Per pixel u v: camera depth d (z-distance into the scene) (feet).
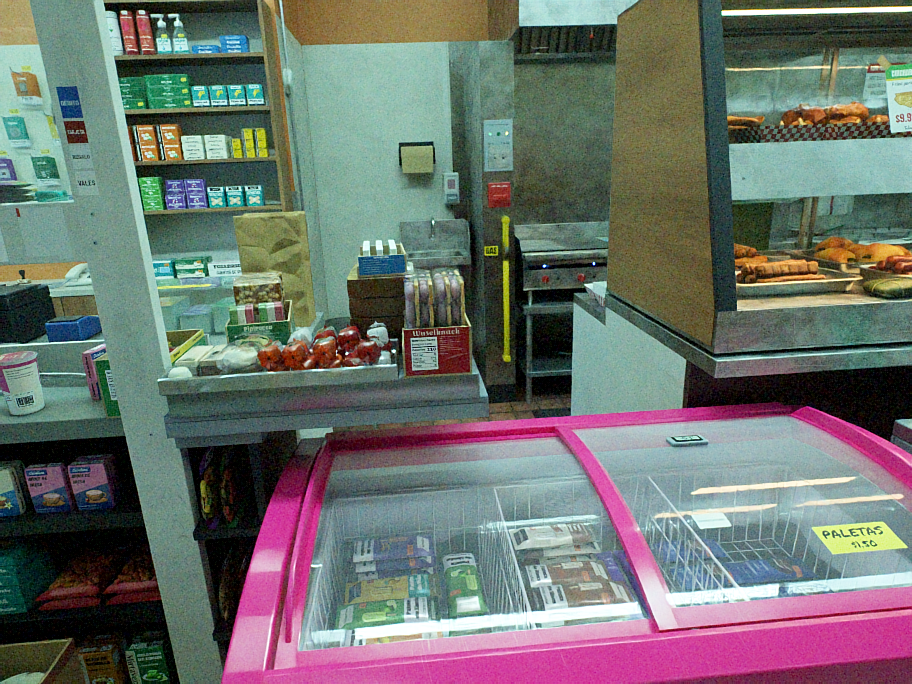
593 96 12.207
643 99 4.880
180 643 3.783
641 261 5.123
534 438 4.011
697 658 2.332
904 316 4.024
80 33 2.753
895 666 2.349
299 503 3.156
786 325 3.972
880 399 4.532
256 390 3.136
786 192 3.915
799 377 4.419
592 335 6.617
